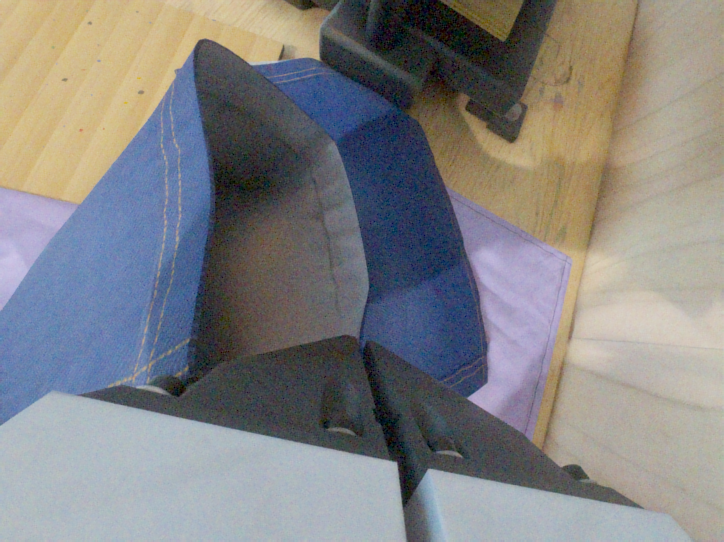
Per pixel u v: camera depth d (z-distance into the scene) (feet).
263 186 0.513
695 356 0.473
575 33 1.023
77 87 0.553
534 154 0.833
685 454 0.427
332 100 0.642
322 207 0.438
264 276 0.446
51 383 0.216
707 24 0.791
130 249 0.244
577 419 0.606
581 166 0.868
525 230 0.760
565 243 0.782
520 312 0.695
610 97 0.983
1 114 0.511
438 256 0.649
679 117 0.734
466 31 0.673
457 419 0.173
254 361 0.170
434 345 0.577
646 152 0.781
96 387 0.186
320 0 0.671
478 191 0.754
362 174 0.654
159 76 0.597
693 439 0.427
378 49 0.613
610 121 0.952
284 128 0.405
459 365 0.592
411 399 0.187
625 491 0.472
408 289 0.594
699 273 0.526
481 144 0.794
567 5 1.053
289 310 0.413
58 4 0.582
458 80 0.699
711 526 0.370
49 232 0.507
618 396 0.554
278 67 0.652
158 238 0.228
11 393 0.231
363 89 0.658
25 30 0.555
